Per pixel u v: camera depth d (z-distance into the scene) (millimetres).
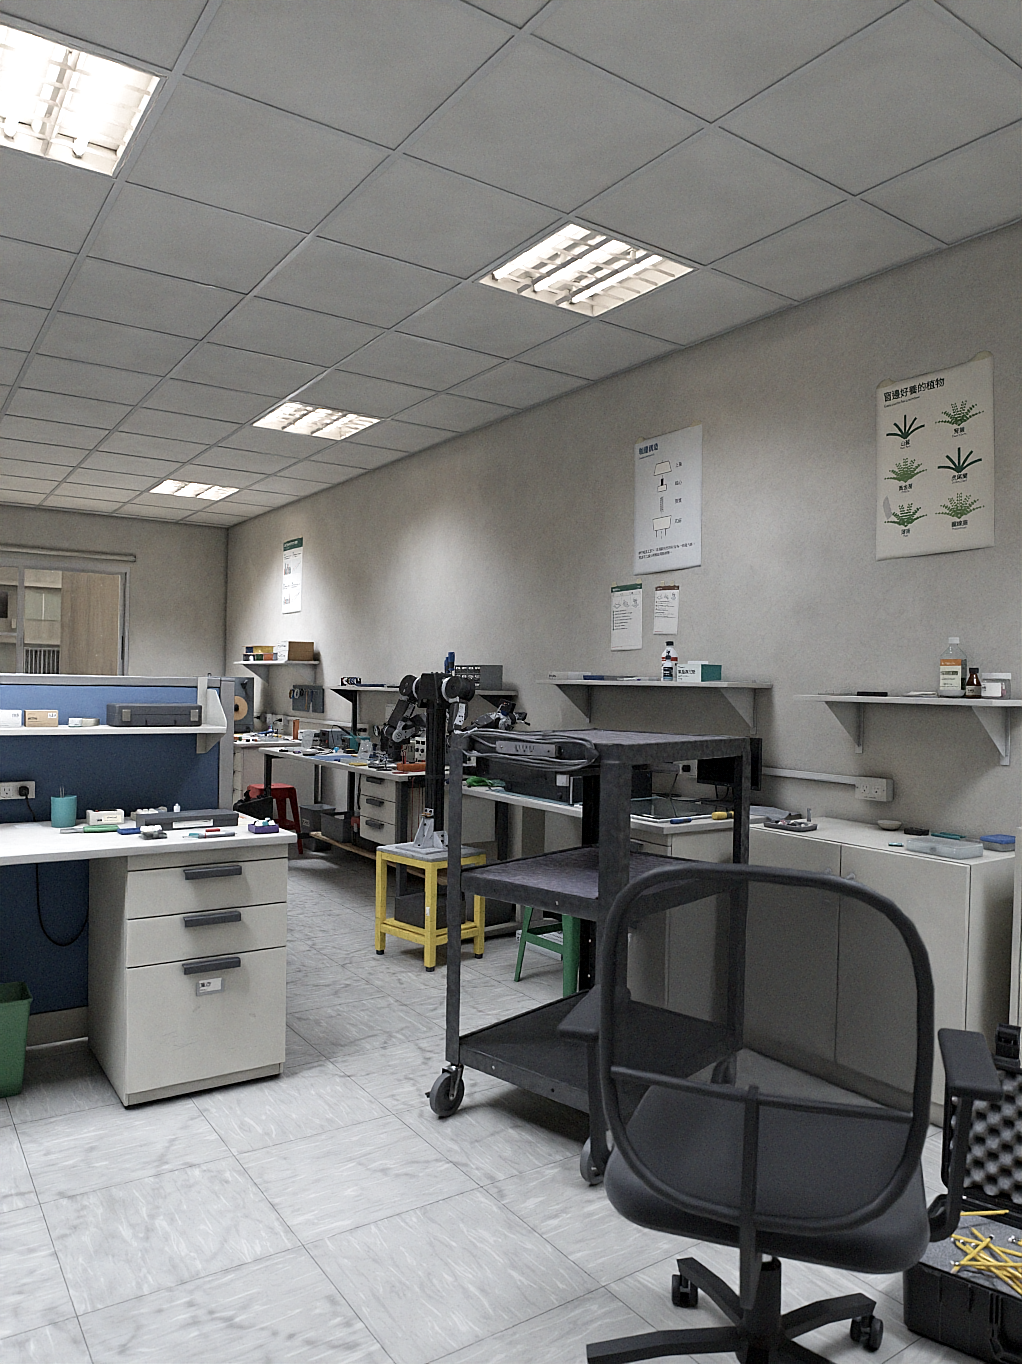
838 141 2450
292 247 3141
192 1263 1887
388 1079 2819
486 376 4459
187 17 2019
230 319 3787
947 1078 1326
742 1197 1211
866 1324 1664
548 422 4817
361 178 2694
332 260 3238
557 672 4400
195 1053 2647
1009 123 2336
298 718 7483
